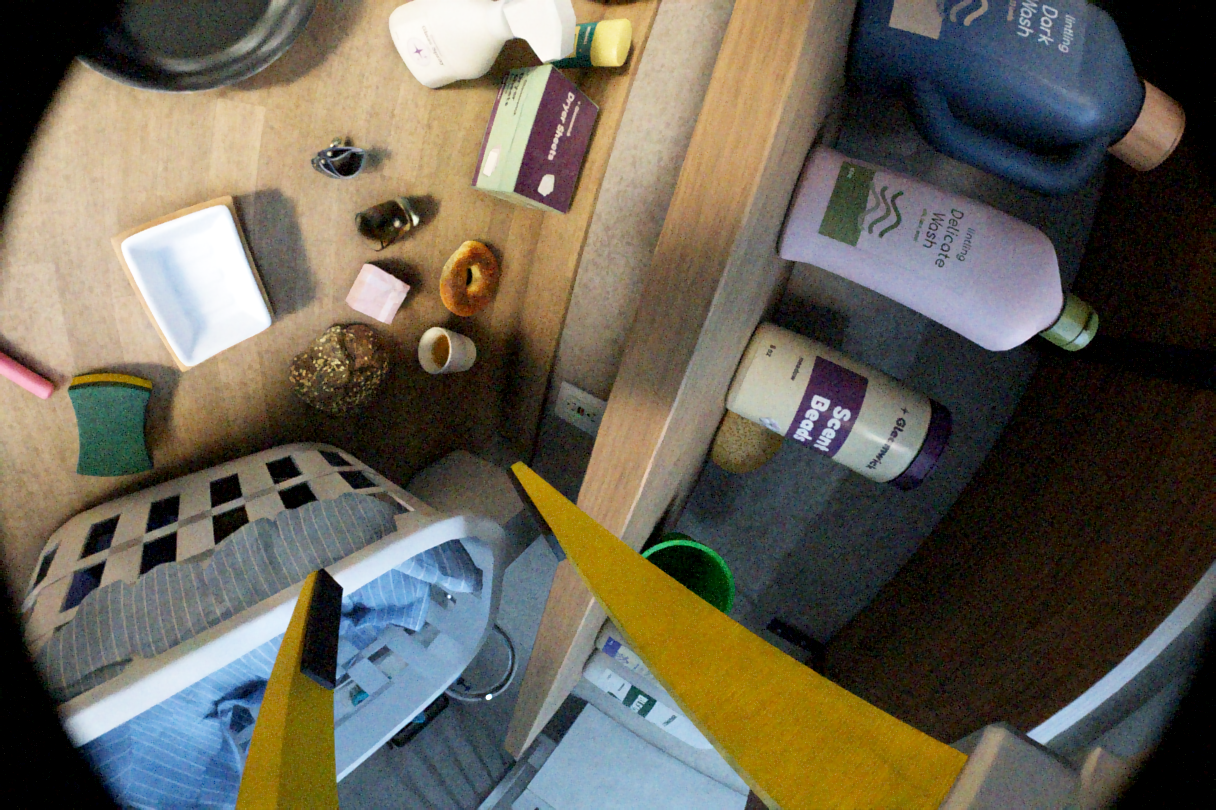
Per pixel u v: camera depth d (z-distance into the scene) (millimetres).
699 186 102
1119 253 154
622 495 146
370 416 417
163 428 193
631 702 353
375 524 241
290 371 293
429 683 366
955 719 170
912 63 132
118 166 97
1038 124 108
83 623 69
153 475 190
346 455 358
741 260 116
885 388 216
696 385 142
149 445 183
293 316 282
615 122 434
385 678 345
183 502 189
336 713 279
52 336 90
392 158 294
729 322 146
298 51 164
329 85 203
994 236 114
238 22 112
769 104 85
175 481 204
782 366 239
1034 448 235
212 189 168
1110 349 158
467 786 1129
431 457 552
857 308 365
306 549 195
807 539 455
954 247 124
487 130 362
